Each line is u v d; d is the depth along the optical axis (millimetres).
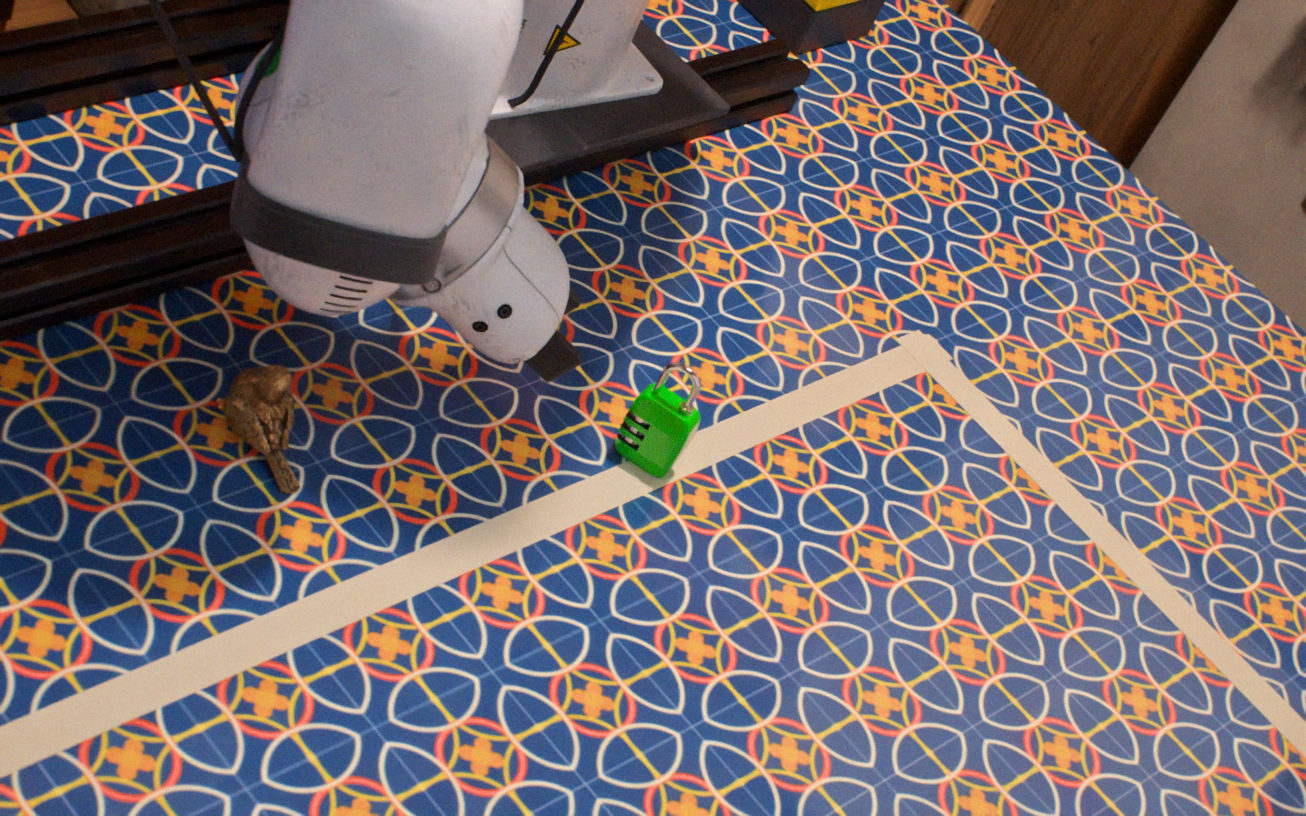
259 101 903
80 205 1053
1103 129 1966
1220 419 1258
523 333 970
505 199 946
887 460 1133
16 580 897
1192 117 1975
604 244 1170
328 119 828
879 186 1294
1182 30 1924
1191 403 1258
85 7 2361
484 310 958
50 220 1040
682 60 1244
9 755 841
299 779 880
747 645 1013
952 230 1290
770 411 1127
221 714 888
